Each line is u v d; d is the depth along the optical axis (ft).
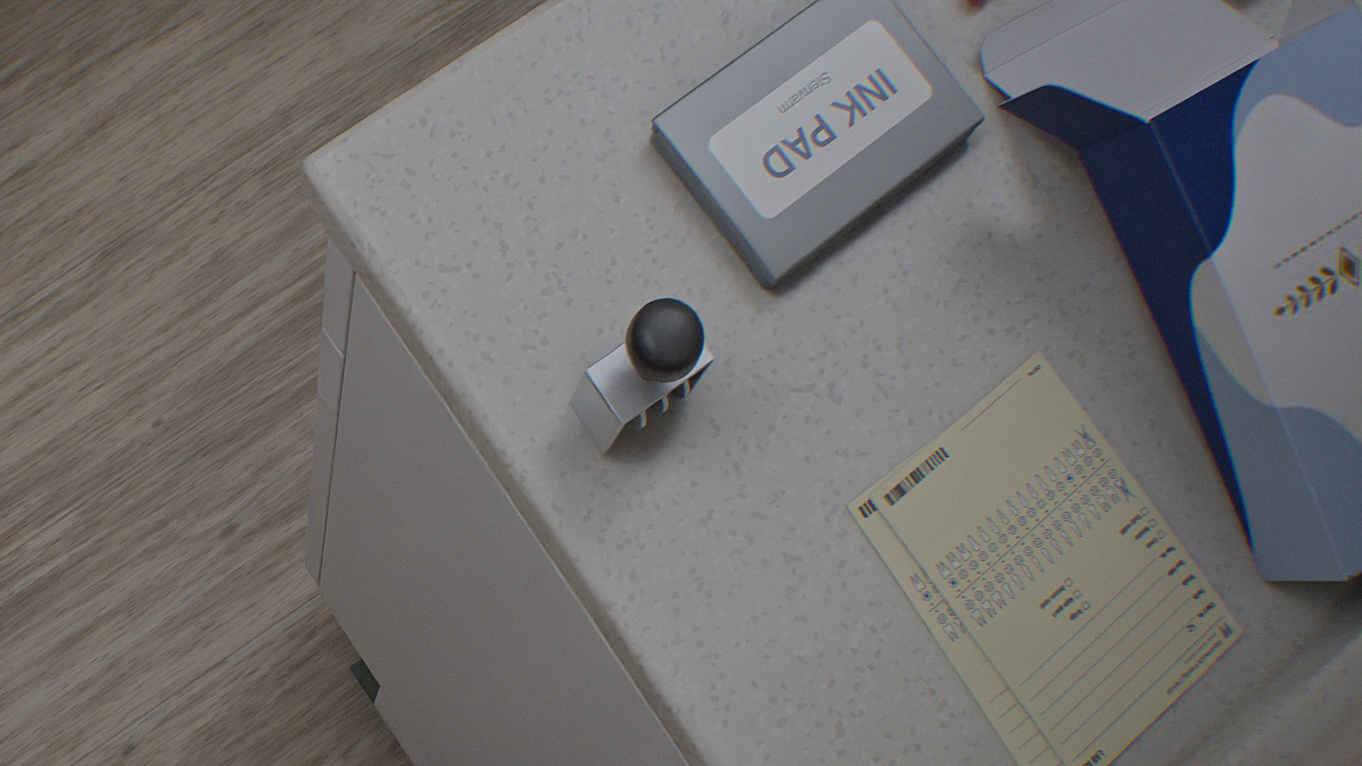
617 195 2.505
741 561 2.416
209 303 5.217
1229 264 2.208
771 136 2.462
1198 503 2.427
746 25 2.549
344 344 2.917
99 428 5.156
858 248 2.491
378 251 2.492
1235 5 2.560
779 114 2.468
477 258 2.489
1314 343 2.216
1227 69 2.420
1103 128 2.286
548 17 2.551
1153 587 2.399
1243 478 2.350
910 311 2.475
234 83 5.332
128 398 5.170
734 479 2.435
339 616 4.644
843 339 2.468
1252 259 2.211
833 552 2.418
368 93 5.325
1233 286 2.208
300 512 5.112
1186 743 2.361
